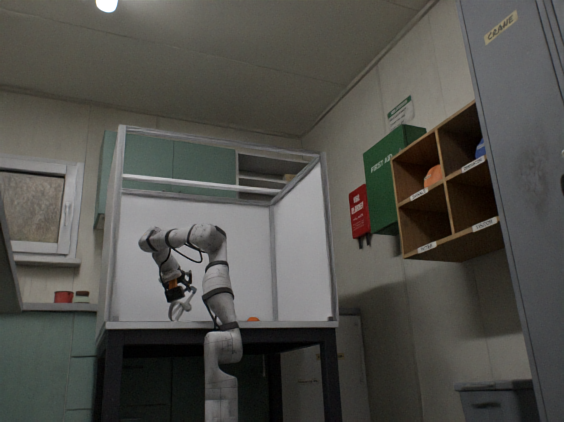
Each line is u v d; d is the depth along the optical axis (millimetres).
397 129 2504
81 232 2999
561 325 1263
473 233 1785
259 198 3557
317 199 2256
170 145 3110
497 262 2043
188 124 3542
